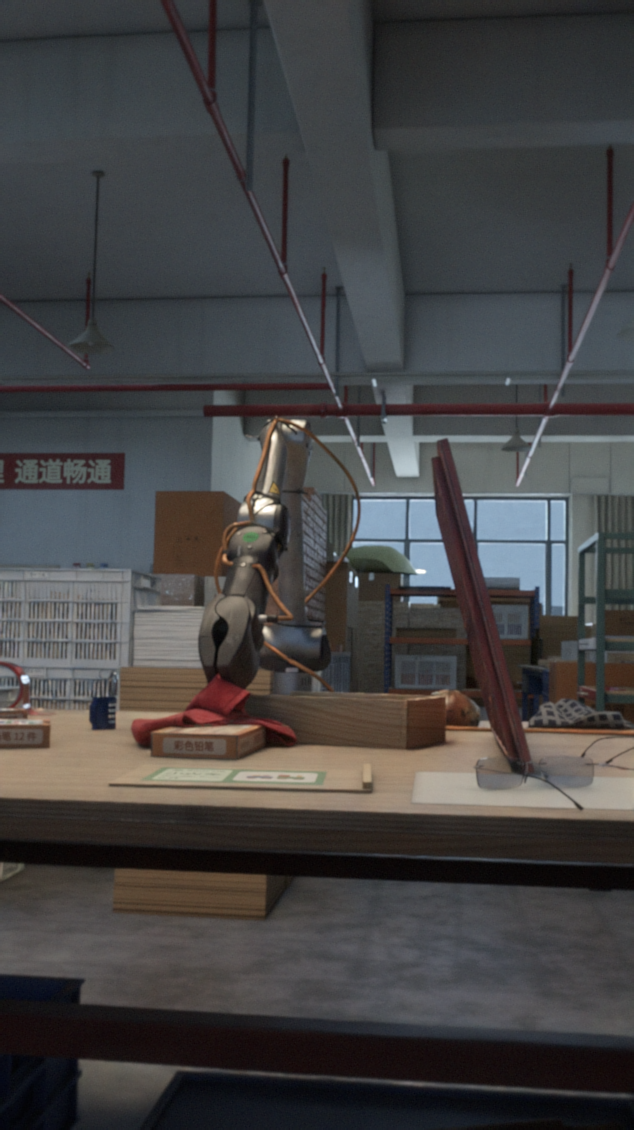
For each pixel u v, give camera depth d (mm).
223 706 1405
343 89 4629
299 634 1876
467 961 3168
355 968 3077
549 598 14682
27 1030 1036
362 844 865
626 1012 2733
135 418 10762
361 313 7722
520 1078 982
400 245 8338
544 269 8789
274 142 5485
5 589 4528
